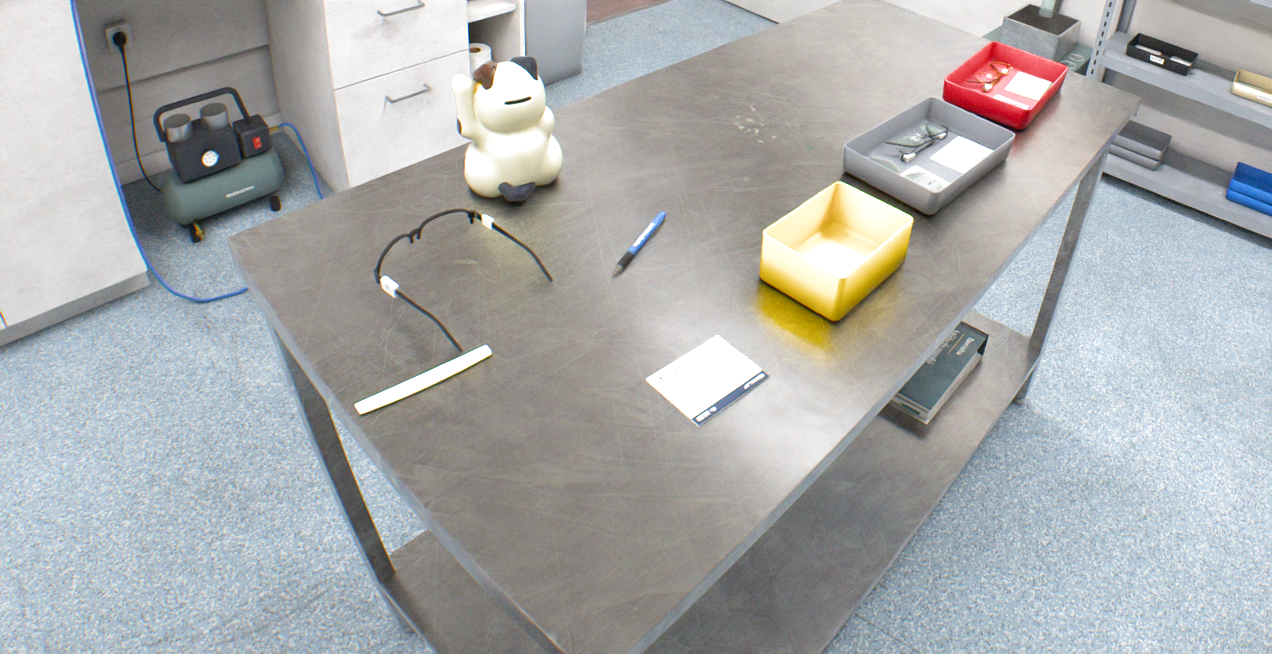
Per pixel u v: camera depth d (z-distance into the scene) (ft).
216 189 5.616
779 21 12.813
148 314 4.603
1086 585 4.722
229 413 4.191
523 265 2.793
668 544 1.895
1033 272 8.071
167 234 5.423
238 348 4.718
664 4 12.720
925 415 5.211
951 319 3.039
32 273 3.767
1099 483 5.609
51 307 3.916
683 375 2.489
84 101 4.059
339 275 2.448
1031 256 8.327
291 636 3.033
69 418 3.494
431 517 1.755
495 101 2.980
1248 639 4.357
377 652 3.177
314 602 3.285
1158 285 8.165
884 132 4.163
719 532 1.972
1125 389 6.640
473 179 3.037
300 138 6.446
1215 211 9.283
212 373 4.417
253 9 6.648
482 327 2.451
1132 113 5.271
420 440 1.960
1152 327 7.500
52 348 3.881
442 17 6.936
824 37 5.366
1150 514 5.363
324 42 5.945
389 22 6.426
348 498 2.891
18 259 3.659
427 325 2.380
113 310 4.468
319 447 2.719
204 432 3.964
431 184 3.077
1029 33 9.949
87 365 3.930
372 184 2.962
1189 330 7.523
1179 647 4.292
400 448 1.909
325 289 2.364
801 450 2.315
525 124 3.096
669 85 4.351
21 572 2.429
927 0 11.879
